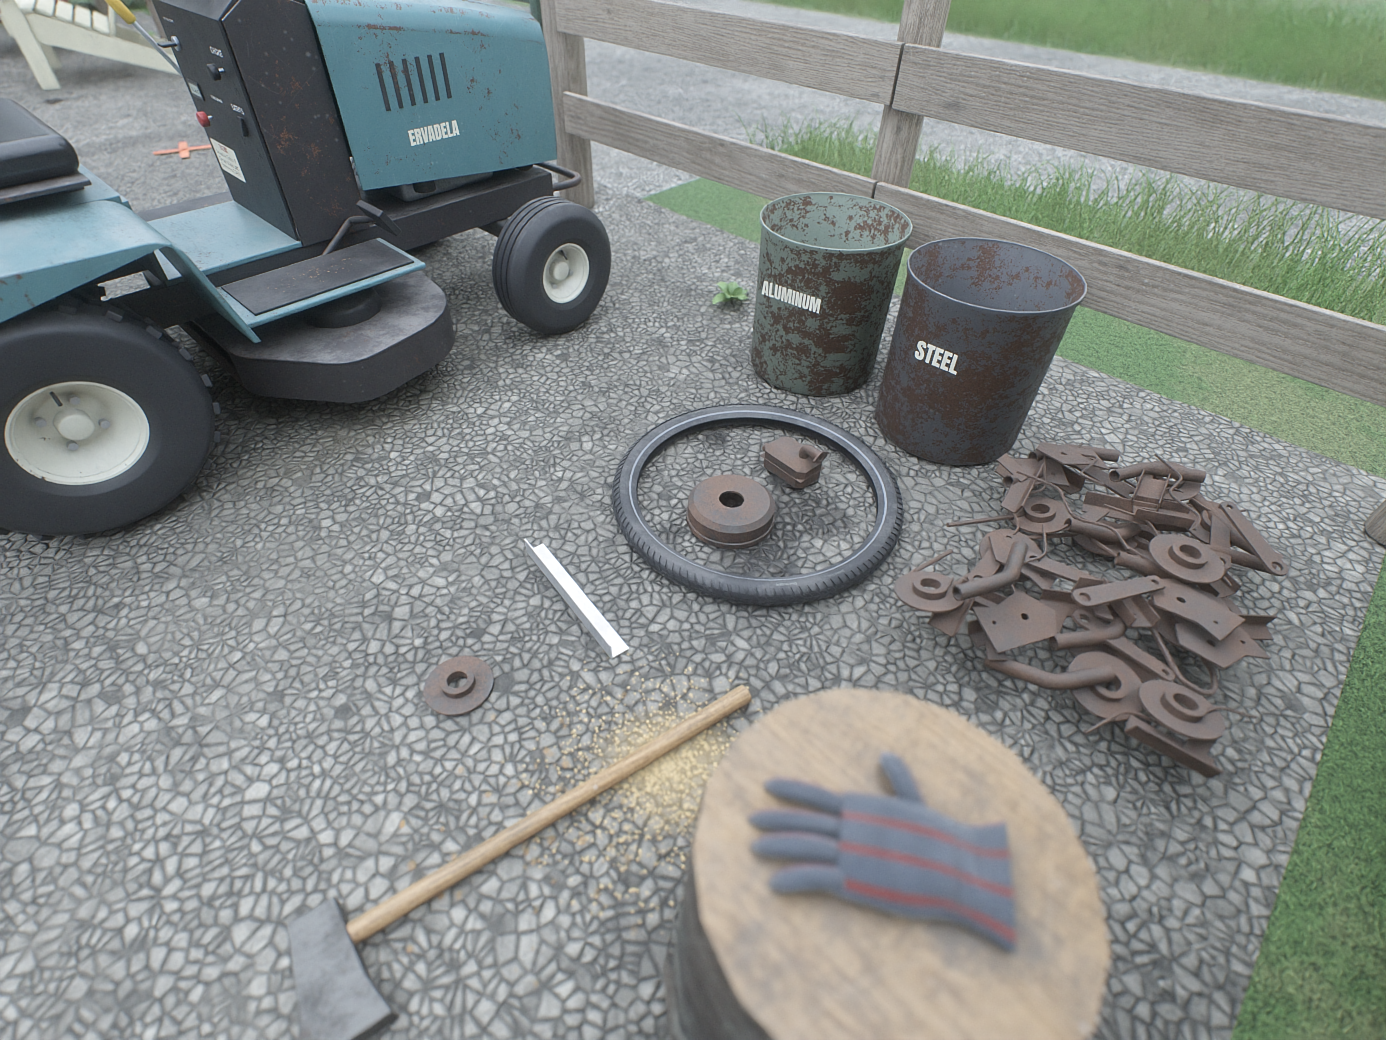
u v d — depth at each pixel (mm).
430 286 1926
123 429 1466
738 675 1295
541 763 1171
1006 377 1553
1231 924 1004
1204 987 951
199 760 1161
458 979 945
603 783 1113
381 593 1425
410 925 990
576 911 1007
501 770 1160
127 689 1259
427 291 1905
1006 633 1229
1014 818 684
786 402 1933
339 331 1744
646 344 2147
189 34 1578
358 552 1512
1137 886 1039
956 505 1637
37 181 1369
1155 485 1494
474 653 1328
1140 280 1602
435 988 936
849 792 679
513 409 1899
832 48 1826
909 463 1754
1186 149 1432
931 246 1694
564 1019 912
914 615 1400
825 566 1500
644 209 2954
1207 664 1214
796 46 1890
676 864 1053
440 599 1419
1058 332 1519
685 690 1267
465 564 1488
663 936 983
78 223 1345
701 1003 711
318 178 1713
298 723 1215
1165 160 1464
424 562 1491
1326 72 4968
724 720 1230
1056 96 1541
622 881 1037
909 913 603
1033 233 1710
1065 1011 571
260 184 1737
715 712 1202
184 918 993
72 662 1302
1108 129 1505
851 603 1425
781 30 1897
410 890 991
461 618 1386
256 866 1046
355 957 927
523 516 1598
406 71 1715
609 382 1995
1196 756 1071
